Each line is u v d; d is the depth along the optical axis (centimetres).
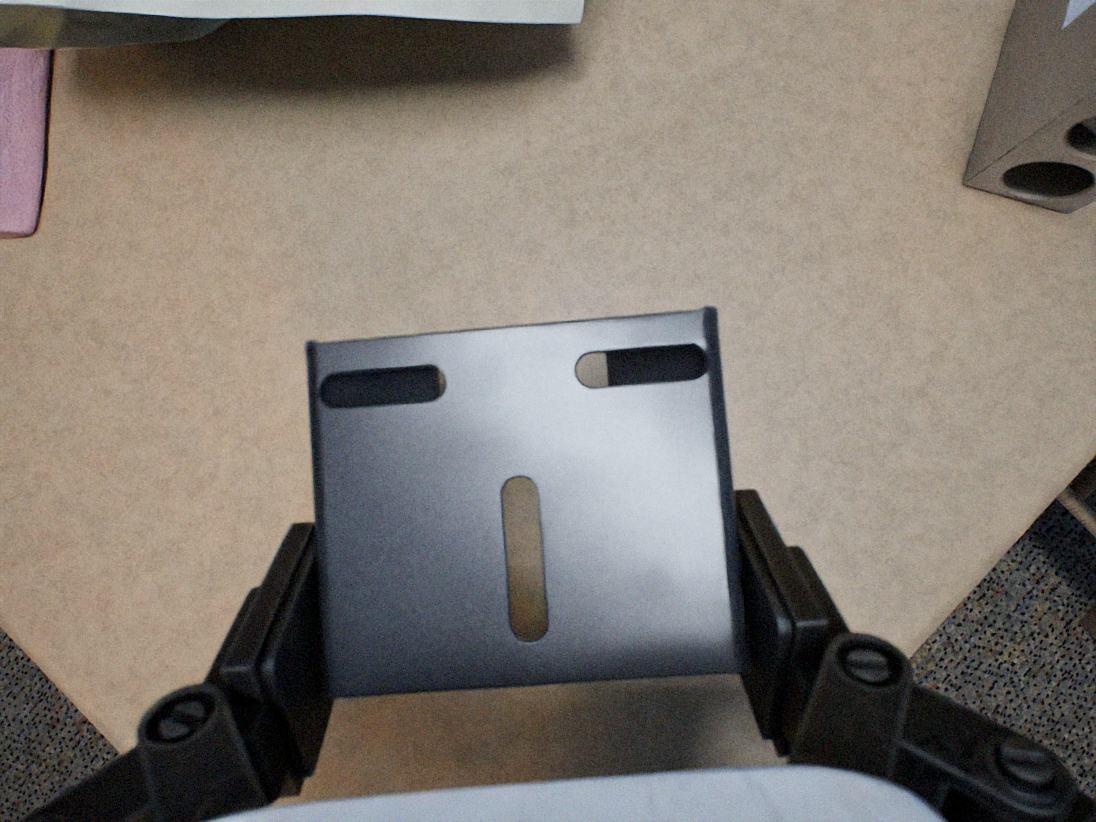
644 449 12.6
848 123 18.2
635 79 18.6
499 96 18.8
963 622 89.1
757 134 18.3
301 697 12.0
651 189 18.4
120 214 19.1
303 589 12.4
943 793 9.6
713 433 12.6
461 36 18.9
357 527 12.8
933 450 17.6
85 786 9.8
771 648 11.5
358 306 18.6
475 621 12.6
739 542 13.0
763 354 18.0
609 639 12.5
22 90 19.0
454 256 18.5
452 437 12.8
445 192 18.7
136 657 18.2
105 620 18.3
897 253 18.0
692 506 12.5
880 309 17.9
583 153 18.5
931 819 7.6
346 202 18.8
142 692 18.2
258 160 19.0
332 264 18.7
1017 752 9.3
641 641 12.4
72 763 93.4
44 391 18.8
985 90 18.1
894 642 17.3
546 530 12.6
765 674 11.9
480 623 12.6
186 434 18.6
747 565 12.5
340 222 18.7
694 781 8.1
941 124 18.1
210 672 11.6
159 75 19.3
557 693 17.7
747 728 17.4
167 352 18.7
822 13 18.5
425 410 12.9
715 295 18.1
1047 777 8.9
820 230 18.1
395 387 14.6
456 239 18.6
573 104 18.6
